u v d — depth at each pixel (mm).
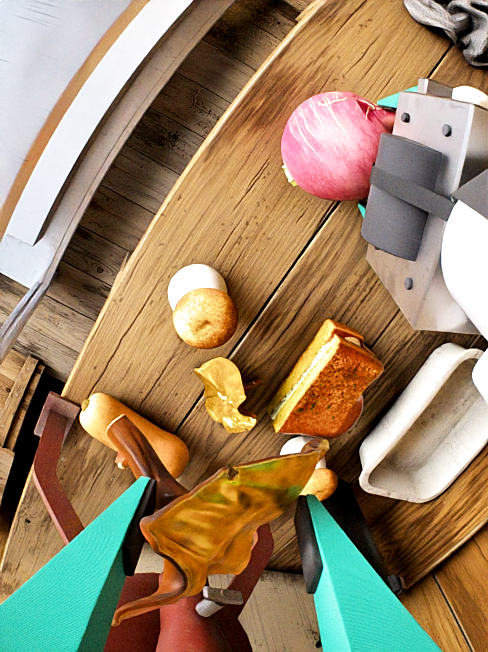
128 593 287
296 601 597
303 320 442
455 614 474
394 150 169
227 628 307
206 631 246
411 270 193
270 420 496
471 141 138
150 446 122
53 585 56
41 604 50
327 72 326
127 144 1080
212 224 379
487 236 121
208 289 331
